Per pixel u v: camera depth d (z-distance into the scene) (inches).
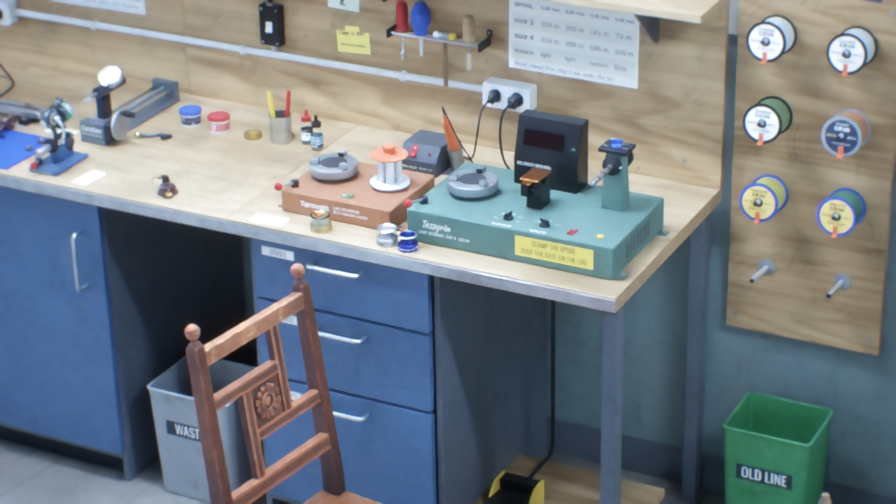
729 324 220.85
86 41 244.45
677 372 227.11
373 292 207.56
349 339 209.26
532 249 199.29
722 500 229.01
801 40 204.68
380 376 211.32
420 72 225.72
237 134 229.98
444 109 212.97
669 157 216.32
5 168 222.12
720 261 219.37
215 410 182.37
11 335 232.29
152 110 235.35
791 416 219.95
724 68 209.61
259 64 234.74
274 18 229.91
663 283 223.50
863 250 210.57
